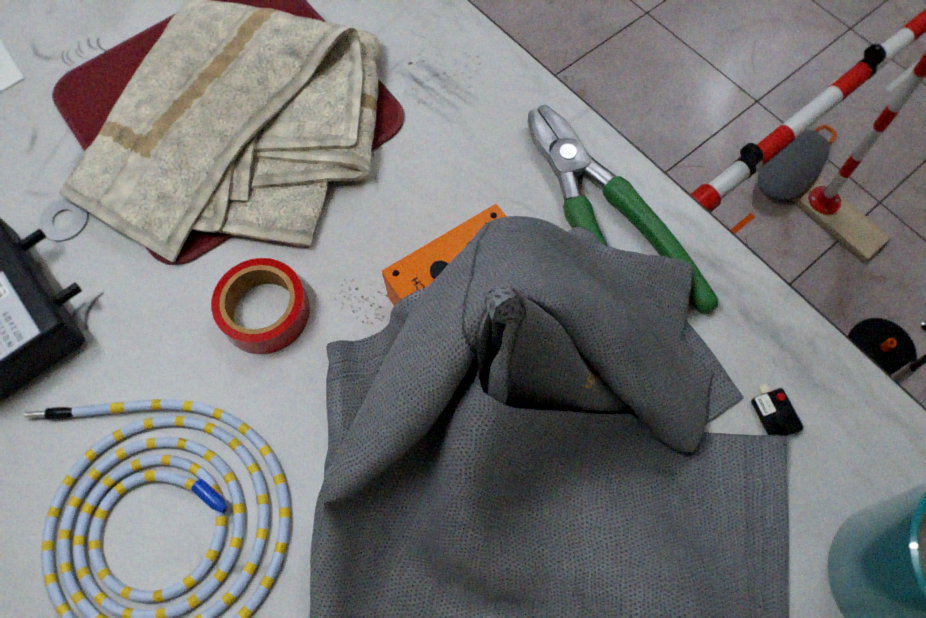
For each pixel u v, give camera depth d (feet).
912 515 1.045
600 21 5.257
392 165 1.648
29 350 1.373
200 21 1.659
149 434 1.412
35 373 1.430
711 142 4.833
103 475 1.381
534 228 1.335
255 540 1.316
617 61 5.109
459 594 1.278
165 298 1.526
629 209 1.550
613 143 1.665
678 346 1.418
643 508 1.312
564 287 1.153
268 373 1.459
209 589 1.282
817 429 1.400
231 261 1.558
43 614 1.283
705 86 5.016
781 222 4.589
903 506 1.093
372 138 1.627
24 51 1.800
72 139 1.690
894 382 1.437
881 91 4.991
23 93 1.747
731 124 4.889
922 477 1.360
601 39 5.190
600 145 1.663
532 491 1.275
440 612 1.274
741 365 1.453
